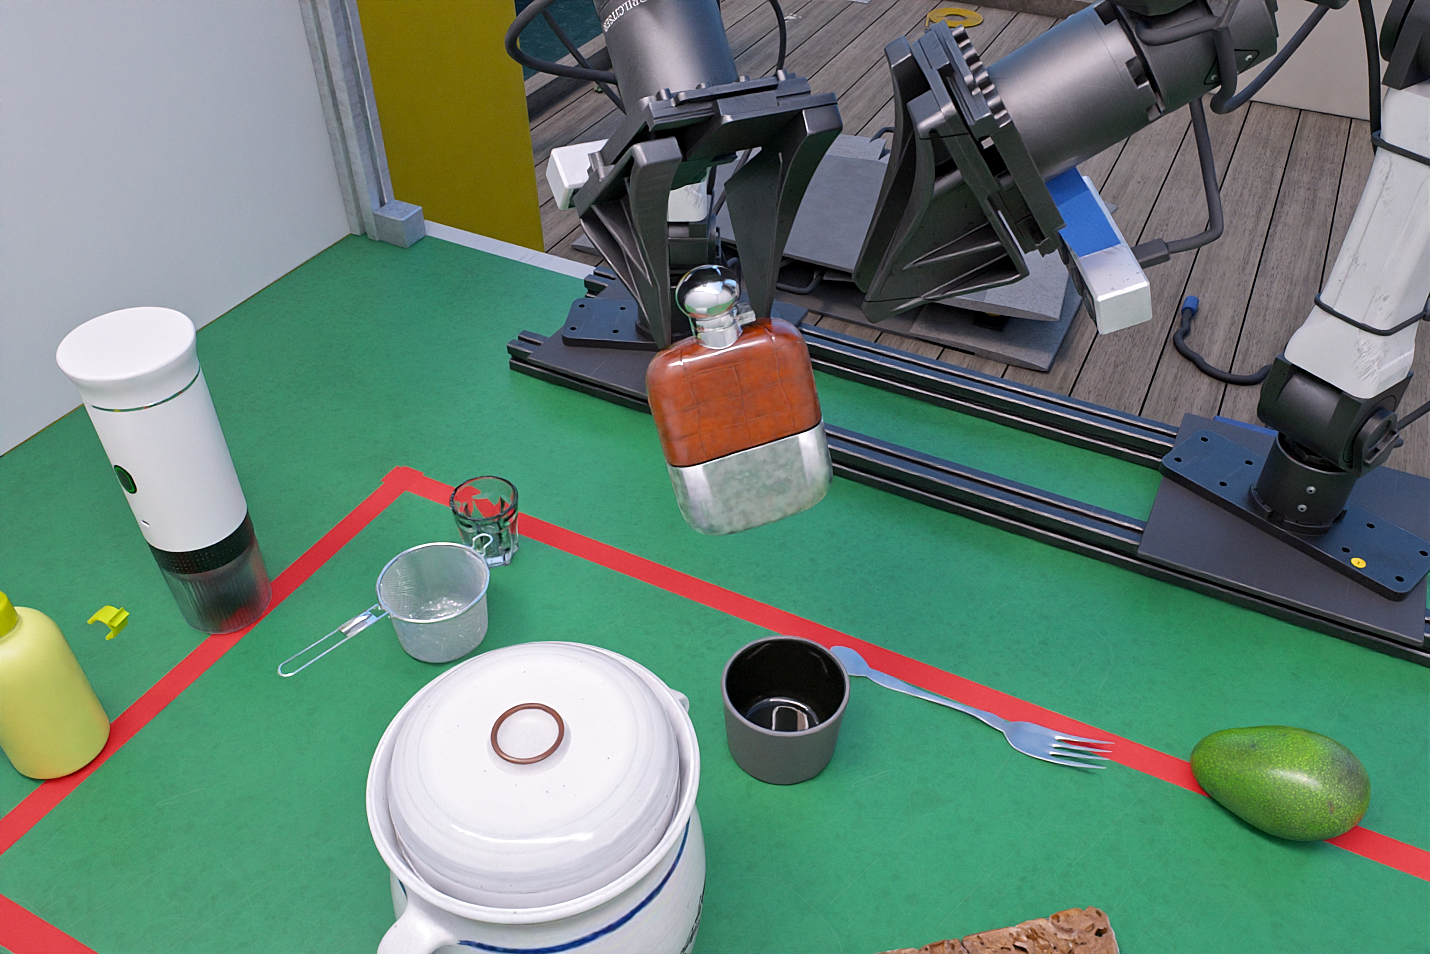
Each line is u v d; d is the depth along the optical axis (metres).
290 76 1.163
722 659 0.833
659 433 0.604
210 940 0.669
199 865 0.706
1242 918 0.683
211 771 0.757
